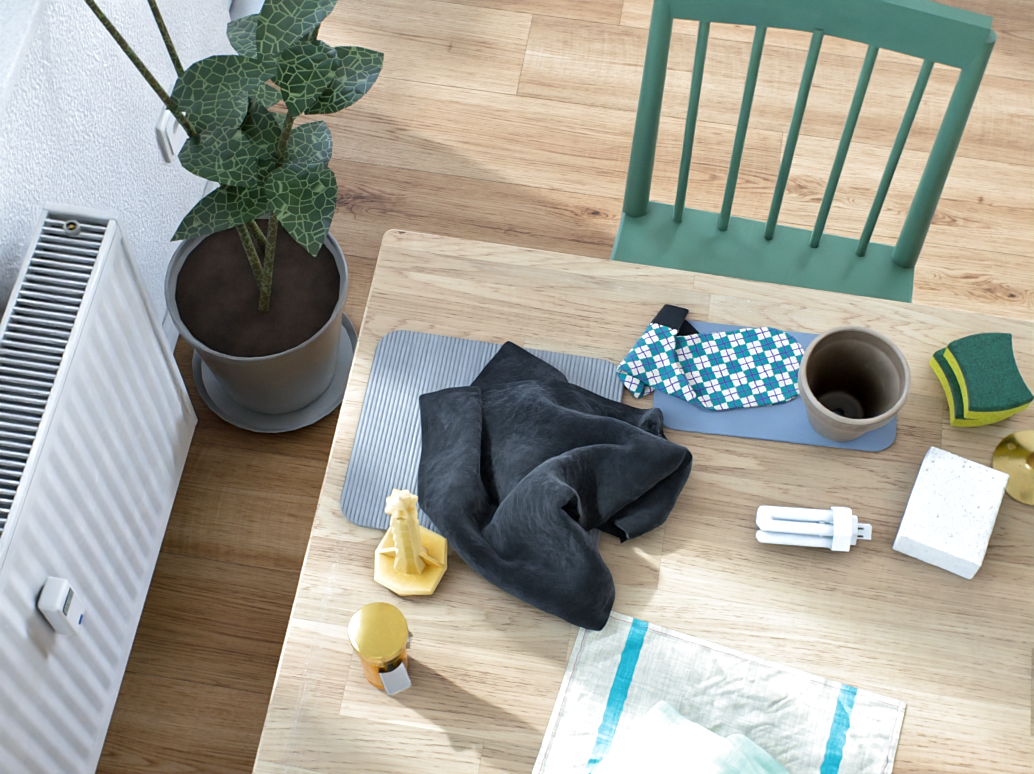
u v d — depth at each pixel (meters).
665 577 1.627
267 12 1.760
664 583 1.623
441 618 1.603
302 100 1.837
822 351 1.662
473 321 1.764
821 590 1.622
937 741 1.551
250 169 1.947
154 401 2.157
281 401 2.473
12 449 1.771
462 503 1.623
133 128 2.271
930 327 1.769
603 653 1.587
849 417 1.705
